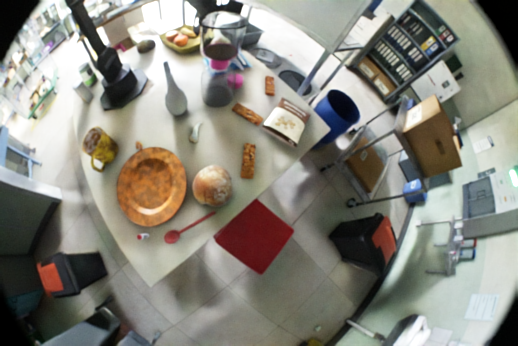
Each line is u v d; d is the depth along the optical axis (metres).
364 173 1.127
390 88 1.857
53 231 0.611
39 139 0.649
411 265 1.019
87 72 0.292
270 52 1.237
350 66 2.134
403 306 0.742
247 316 0.947
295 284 1.092
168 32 0.482
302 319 1.021
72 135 0.864
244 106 0.471
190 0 0.188
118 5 0.440
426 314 0.474
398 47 1.264
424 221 1.242
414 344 0.320
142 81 0.415
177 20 1.548
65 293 0.276
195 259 0.982
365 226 0.923
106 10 0.370
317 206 1.289
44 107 0.694
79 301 0.535
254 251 0.666
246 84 0.513
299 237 1.191
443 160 0.472
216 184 0.348
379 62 1.701
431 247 0.925
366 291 1.212
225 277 0.998
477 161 0.702
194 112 0.443
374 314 0.926
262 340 0.904
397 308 0.778
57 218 0.665
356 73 2.114
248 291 1.005
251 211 0.705
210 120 0.449
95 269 0.630
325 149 1.451
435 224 1.050
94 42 0.163
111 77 0.297
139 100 0.408
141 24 0.966
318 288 1.121
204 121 0.443
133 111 0.395
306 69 1.730
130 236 0.321
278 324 0.973
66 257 0.392
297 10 0.506
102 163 0.314
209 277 0.972
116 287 0.744
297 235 1.191
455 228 0.612
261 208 0.719
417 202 1.558
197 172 0.406
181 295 0.885
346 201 1.375
